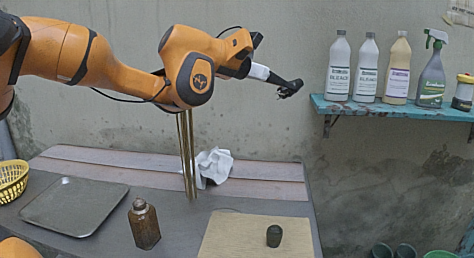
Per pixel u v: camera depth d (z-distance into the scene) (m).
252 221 0.677
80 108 1.113
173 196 0.795
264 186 0.843
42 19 0.347
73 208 0.709
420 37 0.780
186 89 0.485
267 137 1.014
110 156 1.052
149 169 0.953
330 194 1.062
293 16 0.840
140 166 0.974
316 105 0.777
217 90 0.979
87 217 0.676
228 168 0.908
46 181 0.843
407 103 0.796
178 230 0.649
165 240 0.612
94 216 0.683
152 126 1.080
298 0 0.818
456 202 0.976
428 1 0.728
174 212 0.720
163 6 0.894
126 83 0.525
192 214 0.713
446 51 0.774
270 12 0.848
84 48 0.375
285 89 0.695
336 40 0.762
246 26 0.878
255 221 0.676
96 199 0.762
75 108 1.118
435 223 1.033
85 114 1.119
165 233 0.637
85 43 0.377
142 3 0.901
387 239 1.106
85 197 0.768
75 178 0.843
